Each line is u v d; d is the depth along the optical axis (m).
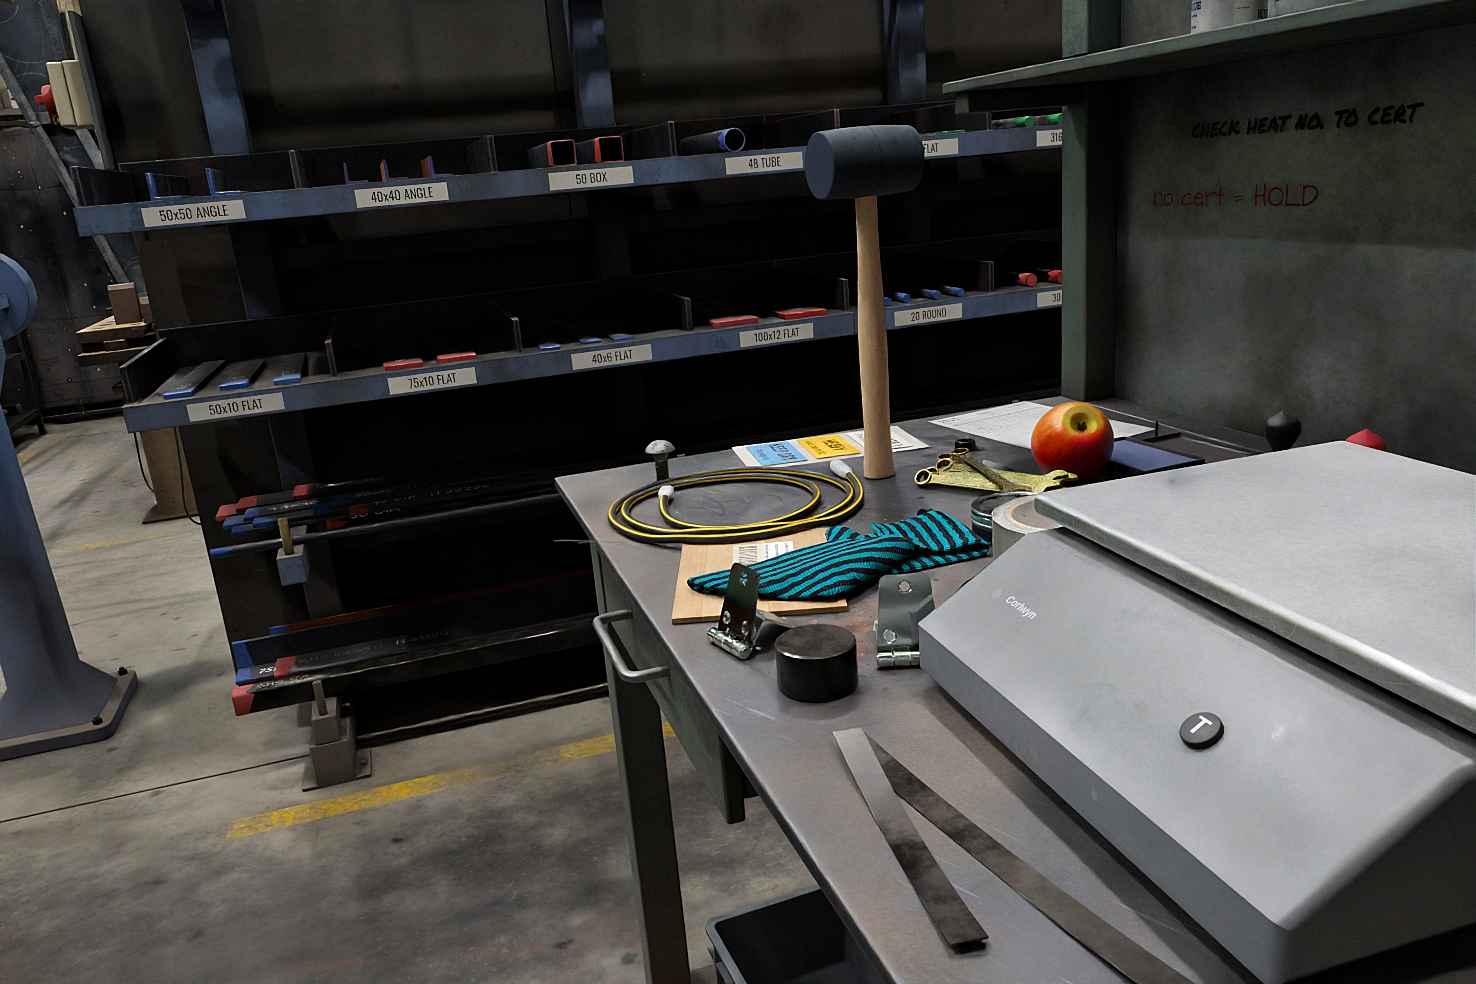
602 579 1.208
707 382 2.990
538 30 2.640
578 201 2.768
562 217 2.765
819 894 1.356
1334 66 0.975
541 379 2.851
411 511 2.365
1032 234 3.077
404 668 2.428
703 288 2.828
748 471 1.153
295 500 2.550
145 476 5.327
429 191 2.109
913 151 1.008
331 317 2.574
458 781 2.323
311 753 2.319
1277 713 0.455
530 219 2.743
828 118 2.381
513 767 2.360
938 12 2.929
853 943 1.372
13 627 2.623
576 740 2.450
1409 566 0.514
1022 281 2.617
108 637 3.302
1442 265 0.907
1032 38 3.029
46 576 2.675
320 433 2.718
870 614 0.777
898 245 3.016
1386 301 0.964
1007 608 0.617
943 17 2.937
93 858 2.159
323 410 2.706
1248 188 1.093
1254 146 1.076
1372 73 0.940
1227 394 1.167
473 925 1.864
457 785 2.308
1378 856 0.388
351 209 2.076
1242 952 0.407
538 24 2.637
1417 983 0.407
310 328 2.566
